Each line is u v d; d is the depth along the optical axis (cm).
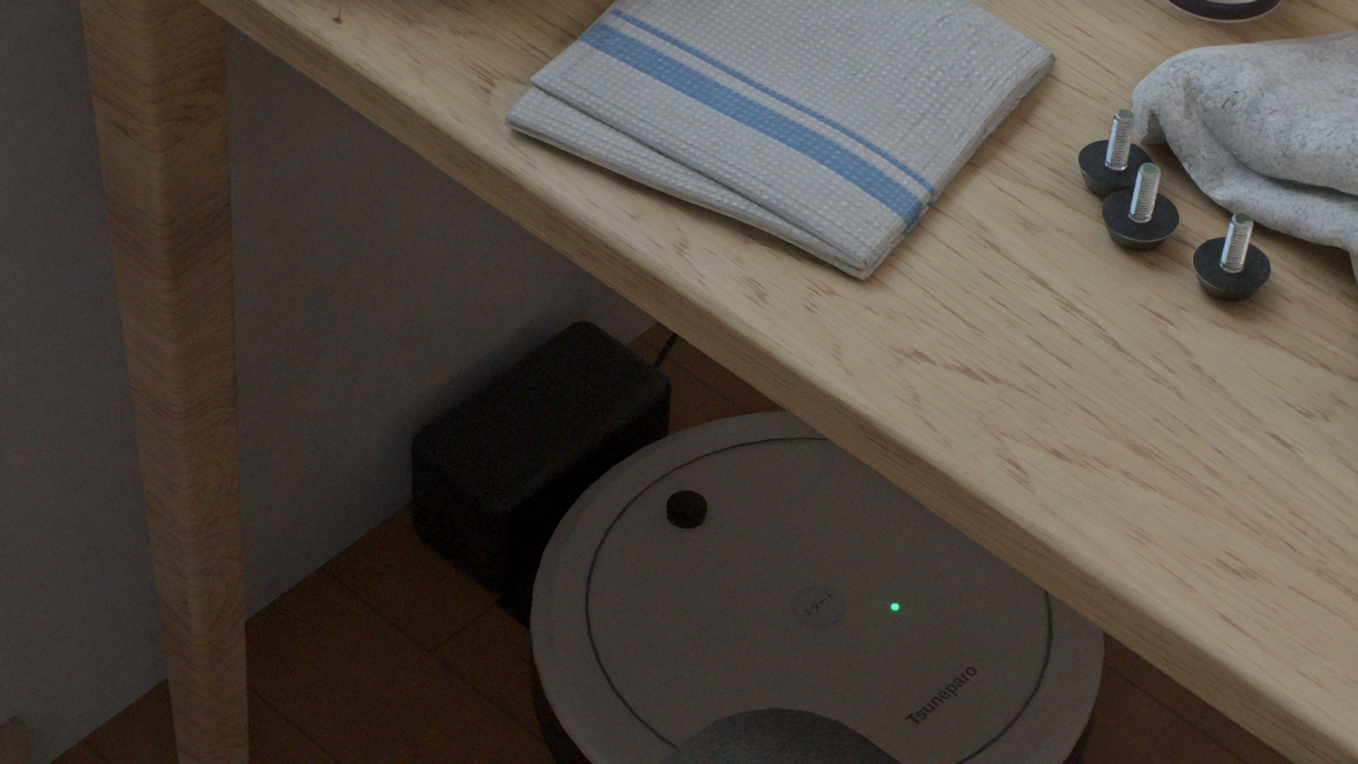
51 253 161.7
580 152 118.9
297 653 192.5
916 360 113.3
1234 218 114.2
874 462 112.6
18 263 160.2
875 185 117.7
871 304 115.1
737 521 189.6
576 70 121.1
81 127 158.2
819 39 122.7
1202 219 118.8
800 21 123.2
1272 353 114.3
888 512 190.5
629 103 120.0
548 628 183.9
